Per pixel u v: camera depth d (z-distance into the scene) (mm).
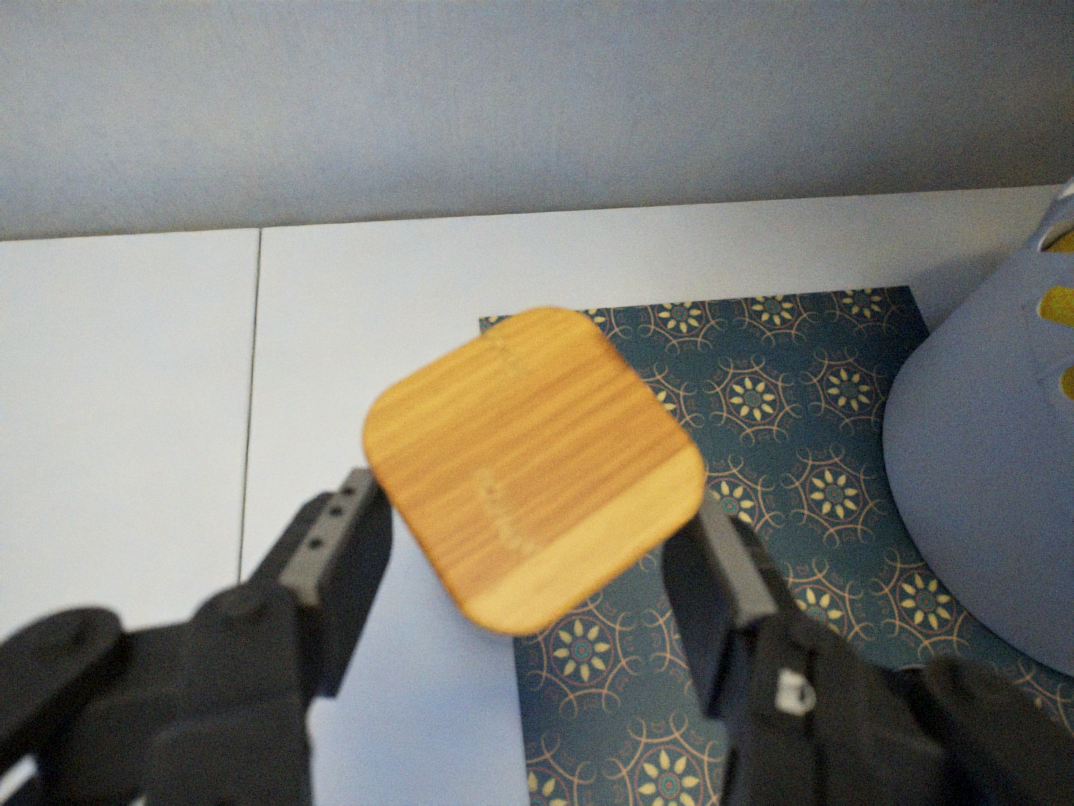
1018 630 241
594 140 331
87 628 69
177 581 245
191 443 268
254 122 292
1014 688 70
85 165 303
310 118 295
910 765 69
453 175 341
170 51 255
